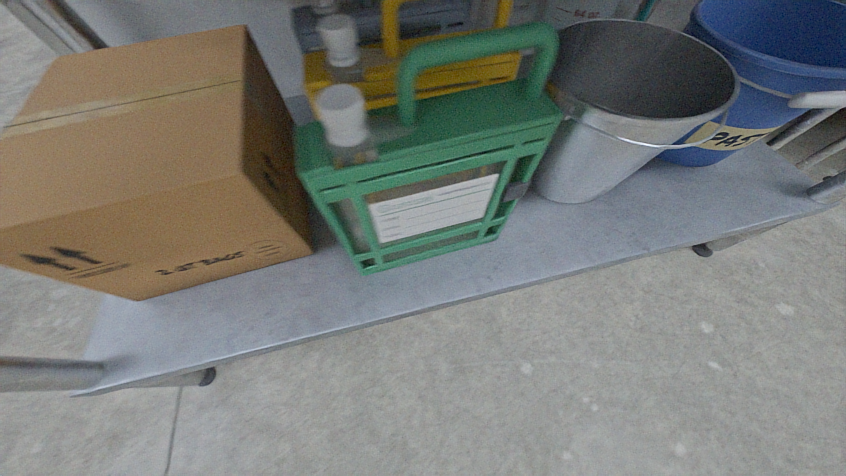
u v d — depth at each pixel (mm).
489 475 470
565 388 529
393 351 574
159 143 293
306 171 211
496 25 276
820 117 492
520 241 443
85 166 280
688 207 462
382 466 481
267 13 545
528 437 494
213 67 364
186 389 554
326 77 271
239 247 372
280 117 475
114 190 262
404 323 602
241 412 530
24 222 248
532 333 581
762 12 441
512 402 521
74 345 606
